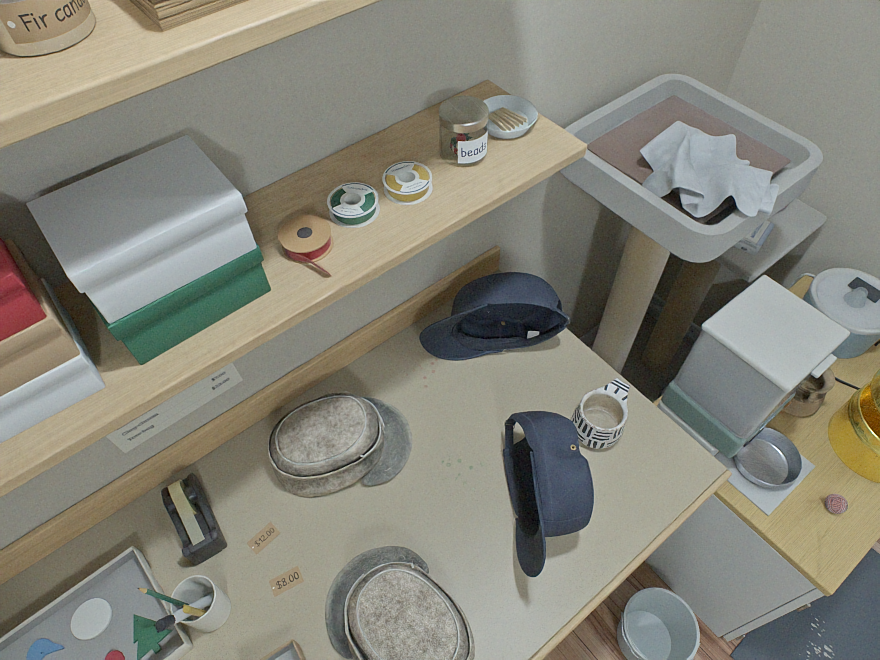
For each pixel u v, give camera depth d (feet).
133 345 2.084
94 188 1.985
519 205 4.204
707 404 3.929
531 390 3.898
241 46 1.510
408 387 3.925
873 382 3.957
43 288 2.067
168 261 1.955
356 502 3.483
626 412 3.502
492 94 3.106
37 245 2.246
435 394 3.891
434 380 3.952
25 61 1.408
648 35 3.881
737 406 3.786
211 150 2.449
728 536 4.343
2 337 1.744
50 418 2.048
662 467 3.579
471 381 3.944
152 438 3.333
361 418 3.409
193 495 3.346
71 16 1.408
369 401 3.826
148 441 3.328
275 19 1.521
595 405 3.747
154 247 1.876
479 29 2.943
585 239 5.240
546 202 4.413
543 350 4.077
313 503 3.483
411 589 2.872
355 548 3.331
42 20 1.367
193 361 2.175
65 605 3.169
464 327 4.116
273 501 3.494
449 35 2.849
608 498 3.474
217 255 2.065
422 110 3.046
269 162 2.663
